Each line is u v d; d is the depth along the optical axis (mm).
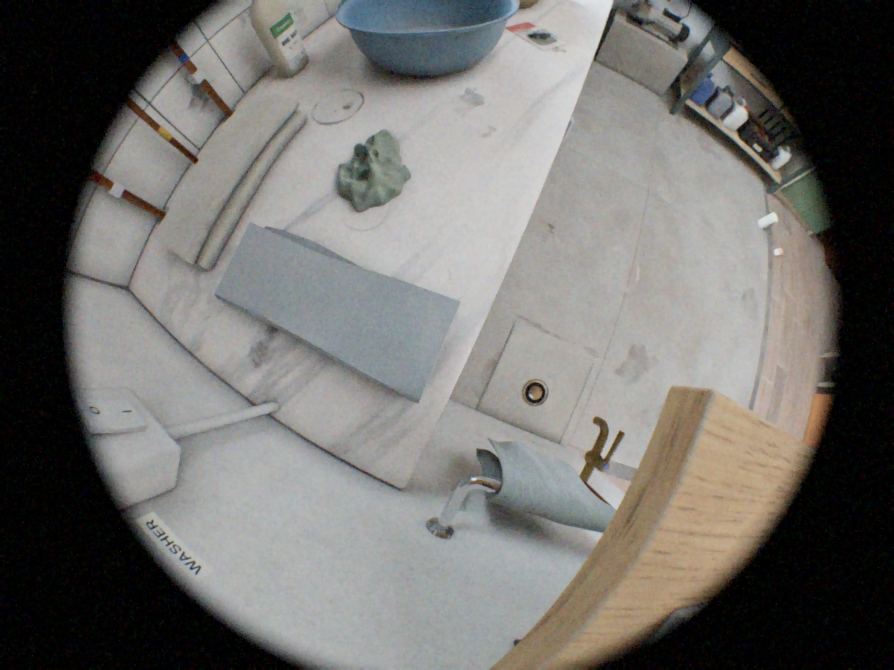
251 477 185
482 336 1197
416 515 256
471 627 125
